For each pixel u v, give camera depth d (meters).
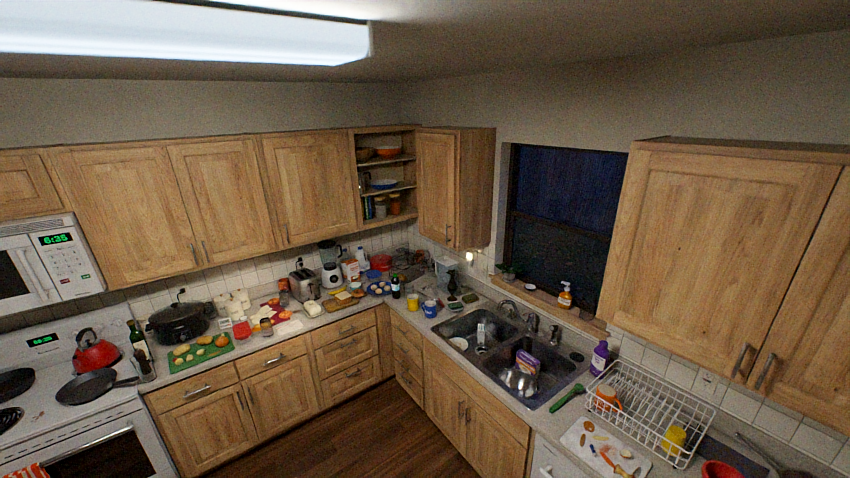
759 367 1.070
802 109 1.075
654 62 1.358
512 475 1.833
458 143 1.965
